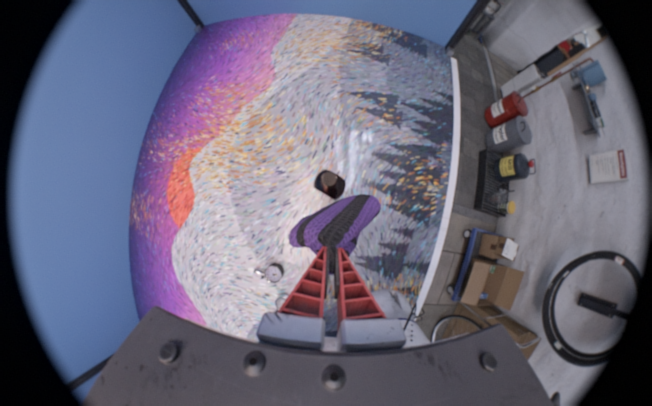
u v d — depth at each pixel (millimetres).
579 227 385
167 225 423
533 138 842
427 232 404
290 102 419
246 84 424
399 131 411
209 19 412
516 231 974
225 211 418
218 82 427
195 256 418
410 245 405
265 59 425
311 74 419
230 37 432
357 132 413
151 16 204
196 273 417
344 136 414
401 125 411
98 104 196
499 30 925
